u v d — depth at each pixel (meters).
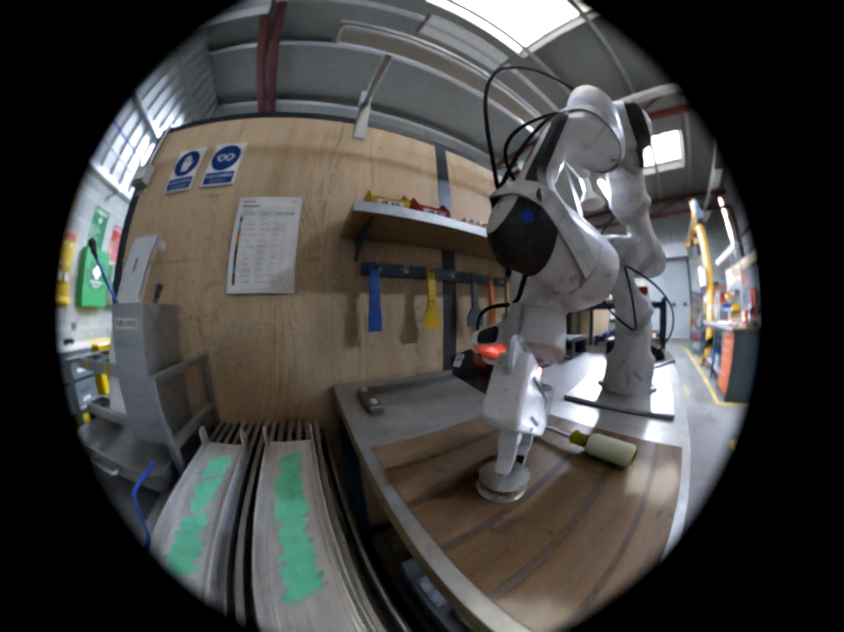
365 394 0.487
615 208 0.305
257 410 0.507
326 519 0.203
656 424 0.169
